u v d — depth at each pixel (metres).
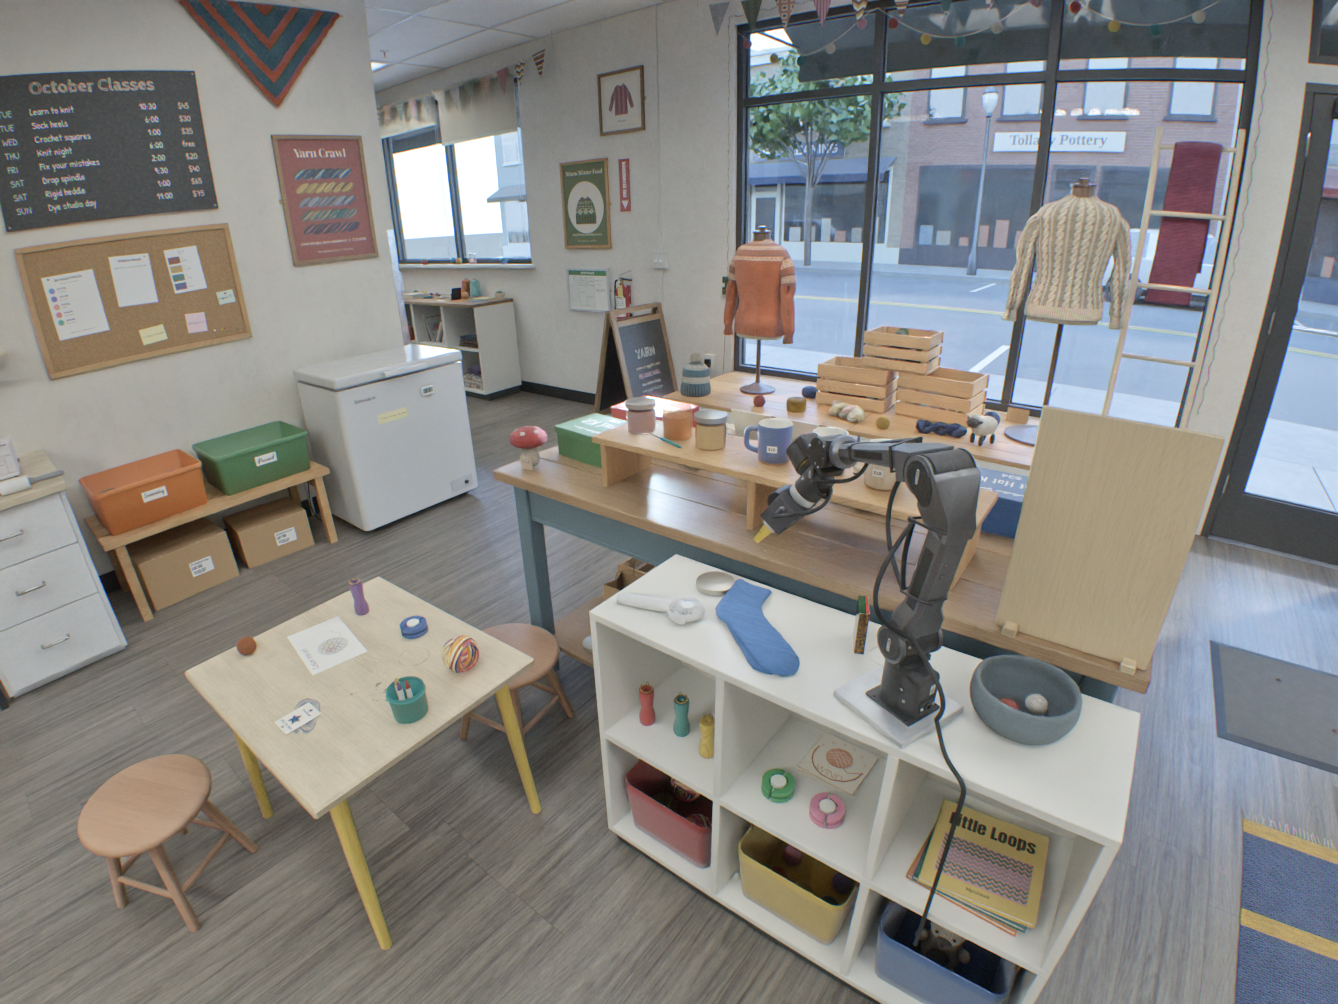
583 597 2.746
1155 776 1.721
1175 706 1.972
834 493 1.372
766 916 1.376
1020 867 1.066
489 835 1.670
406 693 1.385
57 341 2.451
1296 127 2.245
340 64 3.081
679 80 3.992
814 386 4.104
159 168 2.580
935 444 0.920
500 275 5.698
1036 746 0.954
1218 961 1.213
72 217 2.369
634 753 1.428
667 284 4.617
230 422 3.137
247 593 2.832
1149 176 2.615
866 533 1.518
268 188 2.991
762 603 1.333
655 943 1.393
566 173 4.823
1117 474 0.953
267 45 2.762
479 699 1.414
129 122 2.432
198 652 2.422
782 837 1.211
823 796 1.253
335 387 2.972
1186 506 0.903
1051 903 1.031
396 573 2.973
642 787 1.624
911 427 3.294
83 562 2.215
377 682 1.459
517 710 1.855
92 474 2.632
